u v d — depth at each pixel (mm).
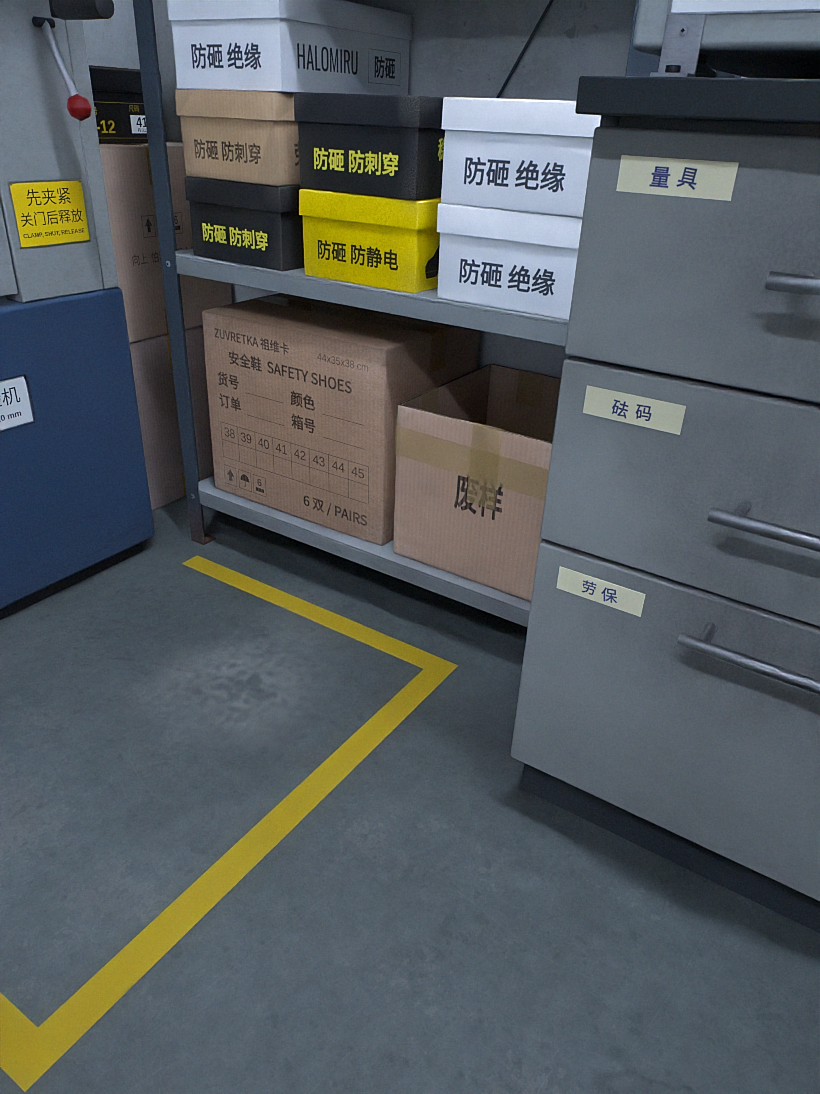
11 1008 759
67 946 817
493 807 1004
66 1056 723
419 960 819
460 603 1420
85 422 1321
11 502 1250
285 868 911
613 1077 726
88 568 1441
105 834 944
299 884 893
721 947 845
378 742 1098
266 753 1072
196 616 1352
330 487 1352
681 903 890
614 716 841
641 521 736
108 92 1424
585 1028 764
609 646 810
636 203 631
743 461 663
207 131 1184
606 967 820
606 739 859
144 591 1415
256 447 1416
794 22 539
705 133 586
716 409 659
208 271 1282
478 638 1327
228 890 882
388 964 813
